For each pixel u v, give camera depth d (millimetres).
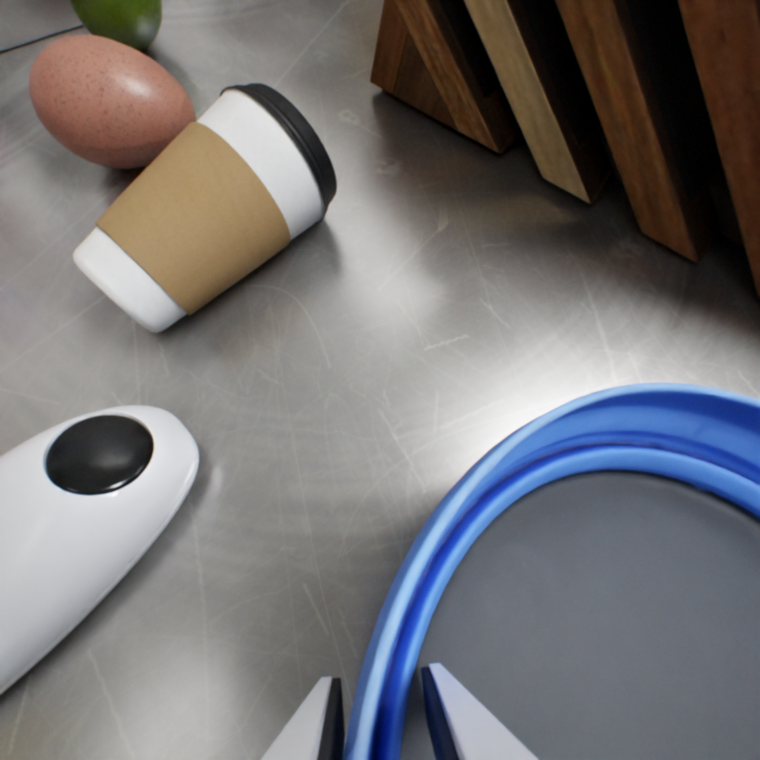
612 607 111
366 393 185
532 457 122
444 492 166
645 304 200
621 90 176
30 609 125
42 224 234
